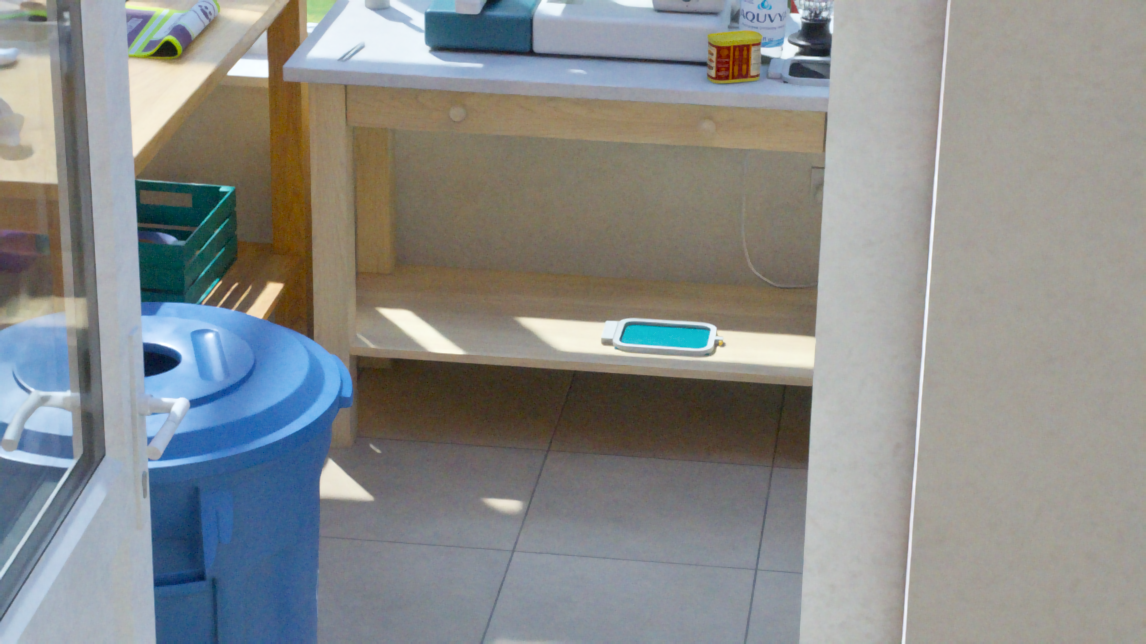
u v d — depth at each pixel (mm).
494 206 5761
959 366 1734
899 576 2010
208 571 3741
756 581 4895
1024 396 1735
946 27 1751
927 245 1911
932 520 1776
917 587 1796
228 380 3819
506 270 5813
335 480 5258
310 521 3914
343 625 4716
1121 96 1654
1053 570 1778
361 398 5628
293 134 5595
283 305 5742
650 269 5768
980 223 1696
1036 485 1757
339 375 3935
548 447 5417
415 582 4868
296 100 5566
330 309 5286
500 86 5027
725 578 4904
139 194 5651
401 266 5731
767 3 5084
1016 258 1702
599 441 5448
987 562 1782
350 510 5137
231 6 5075
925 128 1879
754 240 5712
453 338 5364
